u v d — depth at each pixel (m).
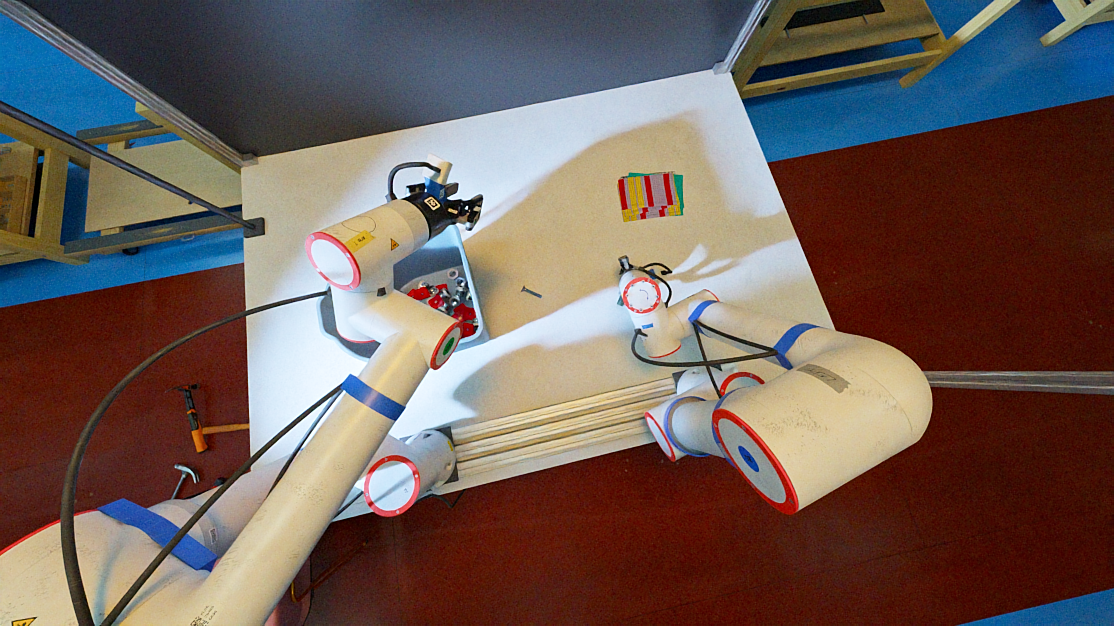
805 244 1.928
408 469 0.714
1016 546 1.604
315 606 1.556
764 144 2.068
